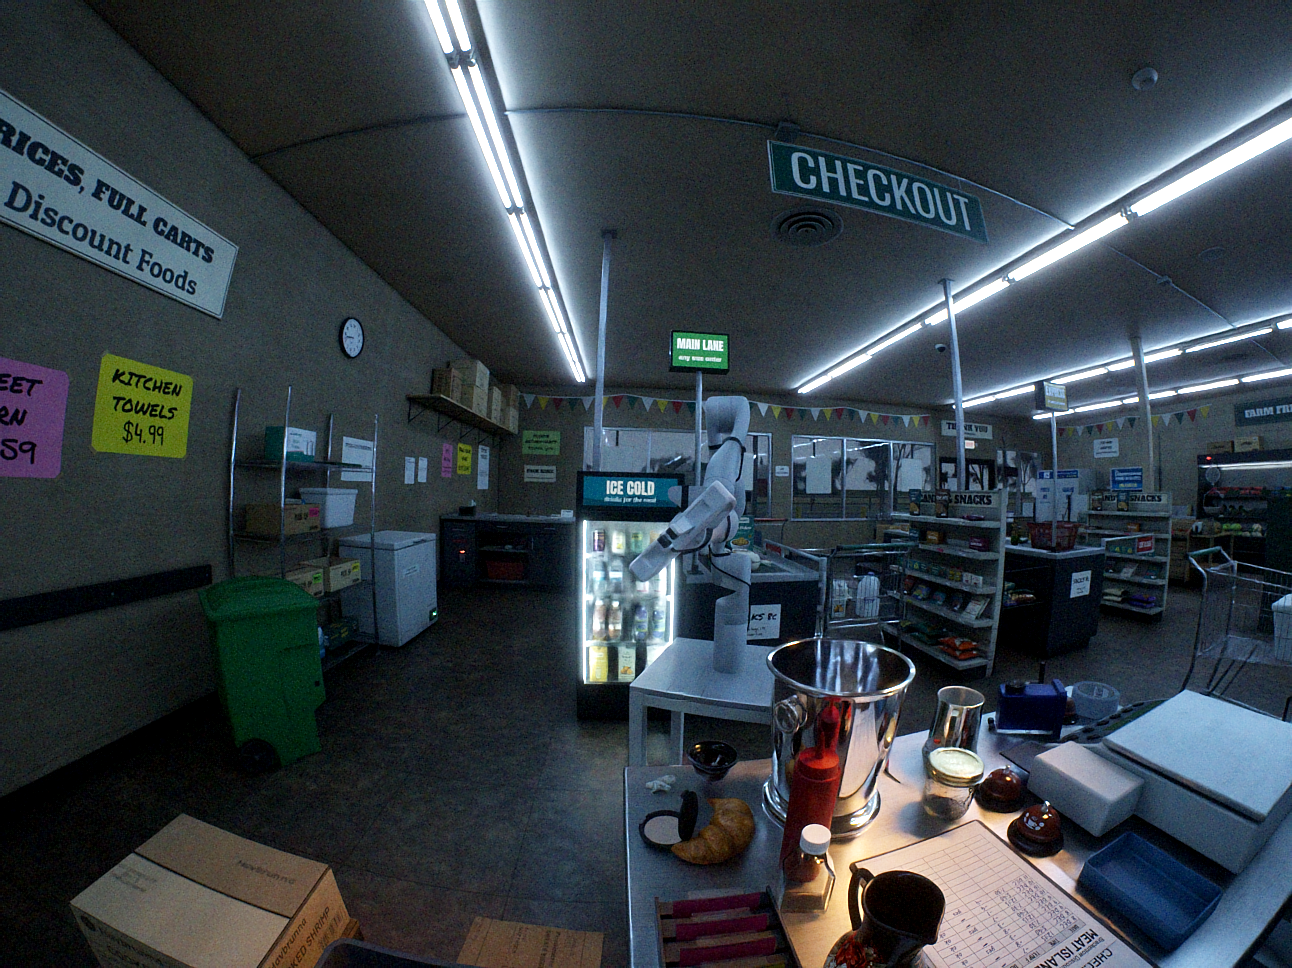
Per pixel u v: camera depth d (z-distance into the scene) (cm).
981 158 172.5
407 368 408.9
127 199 90.6
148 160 94.6
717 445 107.7
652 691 101.4
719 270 349.9
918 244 272.8
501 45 130.9
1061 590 254.5
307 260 232.5
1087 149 136.8
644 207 262.8
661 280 373.2
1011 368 523.2
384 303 348.0
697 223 280.5
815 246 296.6
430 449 479.6
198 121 112.9
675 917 32.1
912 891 24.0
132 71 69.2
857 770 45.0
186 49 78.6
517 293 395.8
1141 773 32.0
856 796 45.6
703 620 230.0
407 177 210.8
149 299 116.9
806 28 121.3
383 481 372.1
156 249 113.6
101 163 72.9
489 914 89.8
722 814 46.8
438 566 503.5
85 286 82.5
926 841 40.8
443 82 145.9
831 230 270.6
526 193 242.6
